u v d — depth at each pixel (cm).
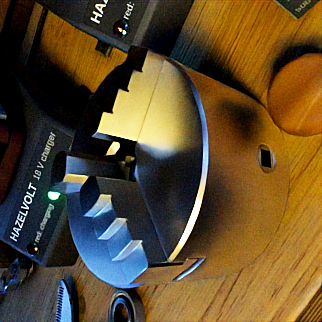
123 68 13.5
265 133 14.2
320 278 13.3
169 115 12.9
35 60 41.5
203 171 11.2
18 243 26.1
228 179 12.0
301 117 12.1
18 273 31.5
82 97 29.7
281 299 14.3
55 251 25.6
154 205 12.8
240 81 17.6
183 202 11.7
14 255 37.3
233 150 12.3
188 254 12.1
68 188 16.4
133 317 20.3
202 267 13.5
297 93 12.3
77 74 32.2
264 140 14.0
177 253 11.7
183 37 21.5
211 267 13.9
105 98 13.5
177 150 12.3
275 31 16.5
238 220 12.8
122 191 12.9
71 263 27.2
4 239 26.4
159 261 11.6
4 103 28.2
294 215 14.4
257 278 15.3
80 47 32.5
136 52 13.6
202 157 11.3
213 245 12.6
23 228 25.7
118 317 21.6
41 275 31.7
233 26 18.5
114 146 15.6
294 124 12.3
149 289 20.4
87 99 29.1
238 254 14.1
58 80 34.1
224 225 12.4
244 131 13.1
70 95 30.9
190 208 11.4
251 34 17.5
